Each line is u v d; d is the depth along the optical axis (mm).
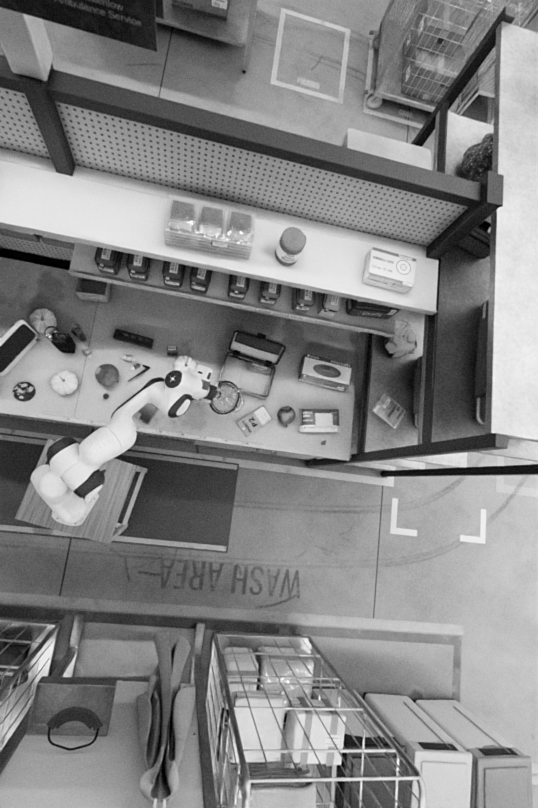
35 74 1068
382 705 2721
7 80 1106
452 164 1857
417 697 2968
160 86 3336
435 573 3136
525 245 1385
